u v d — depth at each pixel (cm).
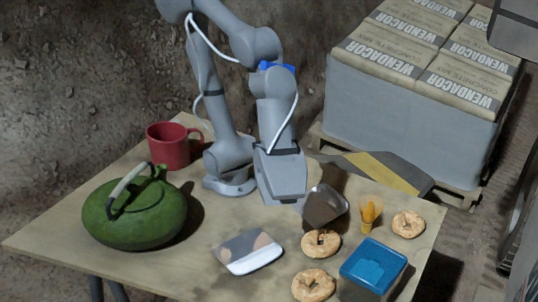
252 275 120.3
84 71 175.7
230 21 102.4
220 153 125.6
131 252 117.1
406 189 223.2
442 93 230.2
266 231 129.6
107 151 180.8
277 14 259.7
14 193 163.4
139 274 114.1
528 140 326.5
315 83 290.7
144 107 194.2
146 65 195.7
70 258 113.1
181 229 124.0
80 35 173.8
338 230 135.6
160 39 201.6
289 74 104.3
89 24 176.1
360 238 135.7
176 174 134.6
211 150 125.3
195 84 214.2
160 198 114.5
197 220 126.8
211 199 132.0
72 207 121.3
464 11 292.7
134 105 190.6
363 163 227.2
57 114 168.6
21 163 162.7
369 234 137.4
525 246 160.6
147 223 111.8
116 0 183.2
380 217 142.6
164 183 118.6
